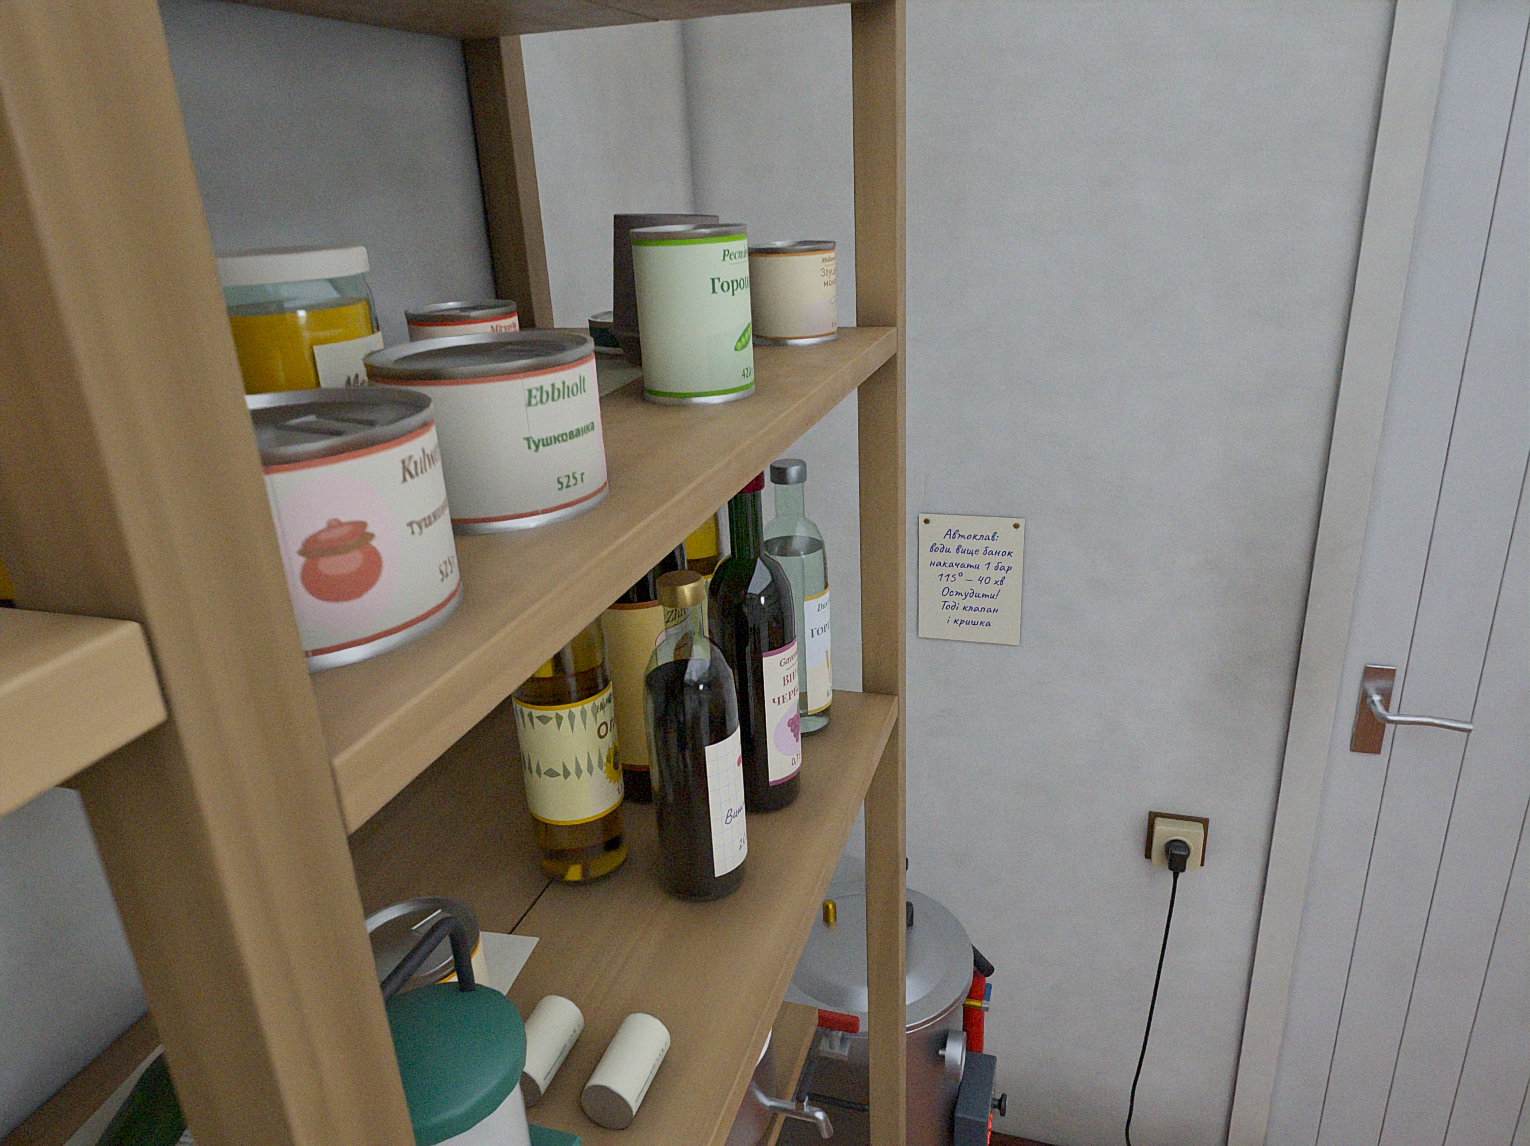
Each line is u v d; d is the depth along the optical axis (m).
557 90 1.176
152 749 0.237
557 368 0.449
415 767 0.315
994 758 1.753
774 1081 1.148
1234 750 1.624
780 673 0.870
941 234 1.482
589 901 0.815
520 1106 0.499
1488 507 1.468
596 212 1.283
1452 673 1.562
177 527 0.227
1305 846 1.632
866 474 1.030
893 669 1.097
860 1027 1.453
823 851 0.860
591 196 1.268
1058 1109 1.978
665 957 0.753
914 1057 1.497
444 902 0.696
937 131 1.436
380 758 0.299
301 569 0.323
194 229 0.226
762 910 0.795
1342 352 1.384
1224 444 1.469
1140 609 1.589
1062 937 1.839
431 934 0.480
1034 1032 1.930
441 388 0.433
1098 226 1.418
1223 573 1.533
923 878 1.882
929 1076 1.526
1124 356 1.467
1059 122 1.388
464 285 1.033
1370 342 1.360
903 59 0.912
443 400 0.435
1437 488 1.479
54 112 0.194
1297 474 1.455
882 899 1.207
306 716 0.268
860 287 0.967
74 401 0.207
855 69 0.902
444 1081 0.459
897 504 1.031
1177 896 1.743
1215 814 1.671
